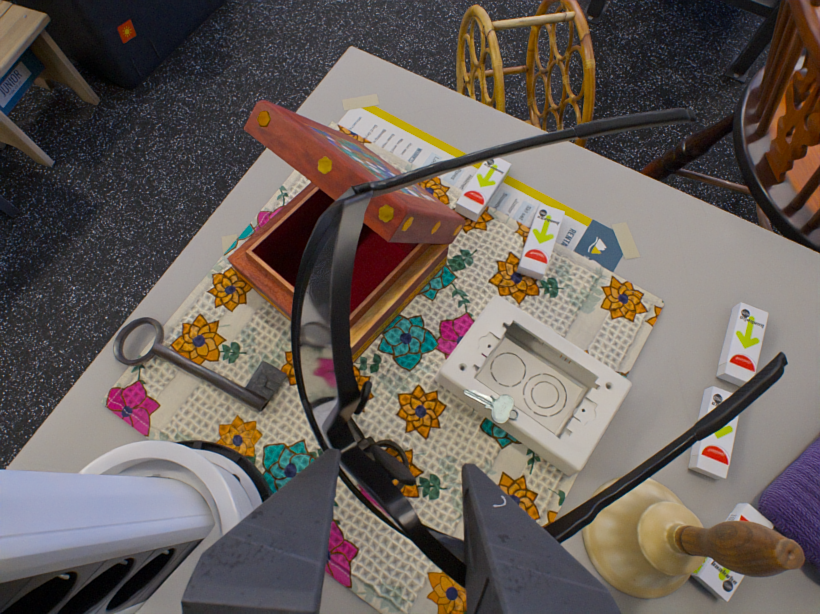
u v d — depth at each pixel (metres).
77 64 1.517
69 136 1.424
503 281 0.449
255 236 0.423
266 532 0.119
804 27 0.639
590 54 0.995
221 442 0.402
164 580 0.303
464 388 0.390
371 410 0.410
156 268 1.278
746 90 0.901
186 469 0.322
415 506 0.384
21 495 0.175
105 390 0.419
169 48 1.507
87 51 1.397
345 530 0.379
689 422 0.407
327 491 0.138
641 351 0.428
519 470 0.393
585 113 1.037
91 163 1.391
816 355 0.426
